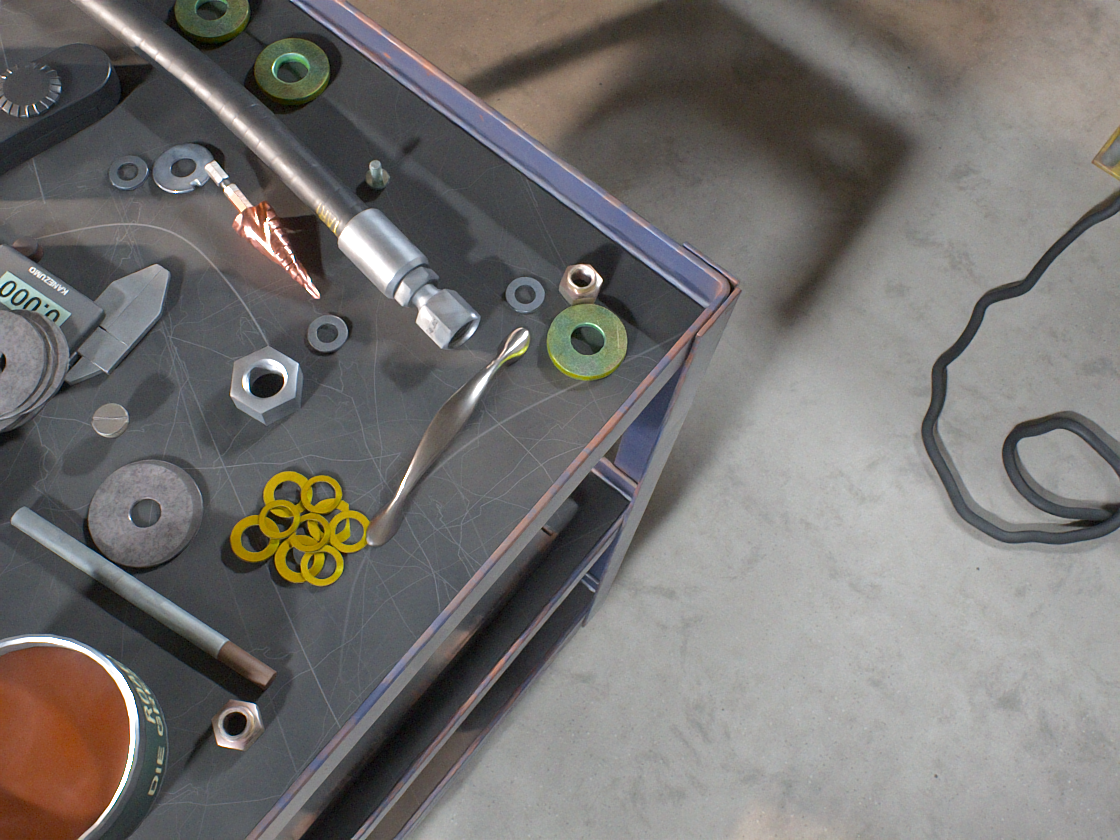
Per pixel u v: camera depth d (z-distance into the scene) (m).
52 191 0.622
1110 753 1.377
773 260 1.595
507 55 1.698
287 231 0.620
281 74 0.656
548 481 0.576
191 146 0.633
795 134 1.672
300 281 0.602
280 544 0.558
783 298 1.575
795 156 1.658
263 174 0.632
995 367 1.553
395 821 1.156
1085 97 1.720
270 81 0.646
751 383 1.527
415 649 0.517
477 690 0.853
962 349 1.546
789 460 1.491
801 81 1.706
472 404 0.568
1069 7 1.779
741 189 1.634
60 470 0.566
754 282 1.582
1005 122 1.697
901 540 1.459
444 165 0.639
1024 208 1.645
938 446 1.508
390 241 0.592
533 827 1.316
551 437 0.585
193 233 0.617
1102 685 1.406
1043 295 1.596
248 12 0.665
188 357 0.591
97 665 0.497
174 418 0.579
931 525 1.468
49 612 0.542
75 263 0.607
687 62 1.708
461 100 0.633
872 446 1.503
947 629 1.421
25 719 0.493
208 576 0.551
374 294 0.609
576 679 1.378
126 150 0.633
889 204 1.637
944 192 1.648
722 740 1.361
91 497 0.562
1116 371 1.559
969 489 1.488
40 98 0.609
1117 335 1.579
